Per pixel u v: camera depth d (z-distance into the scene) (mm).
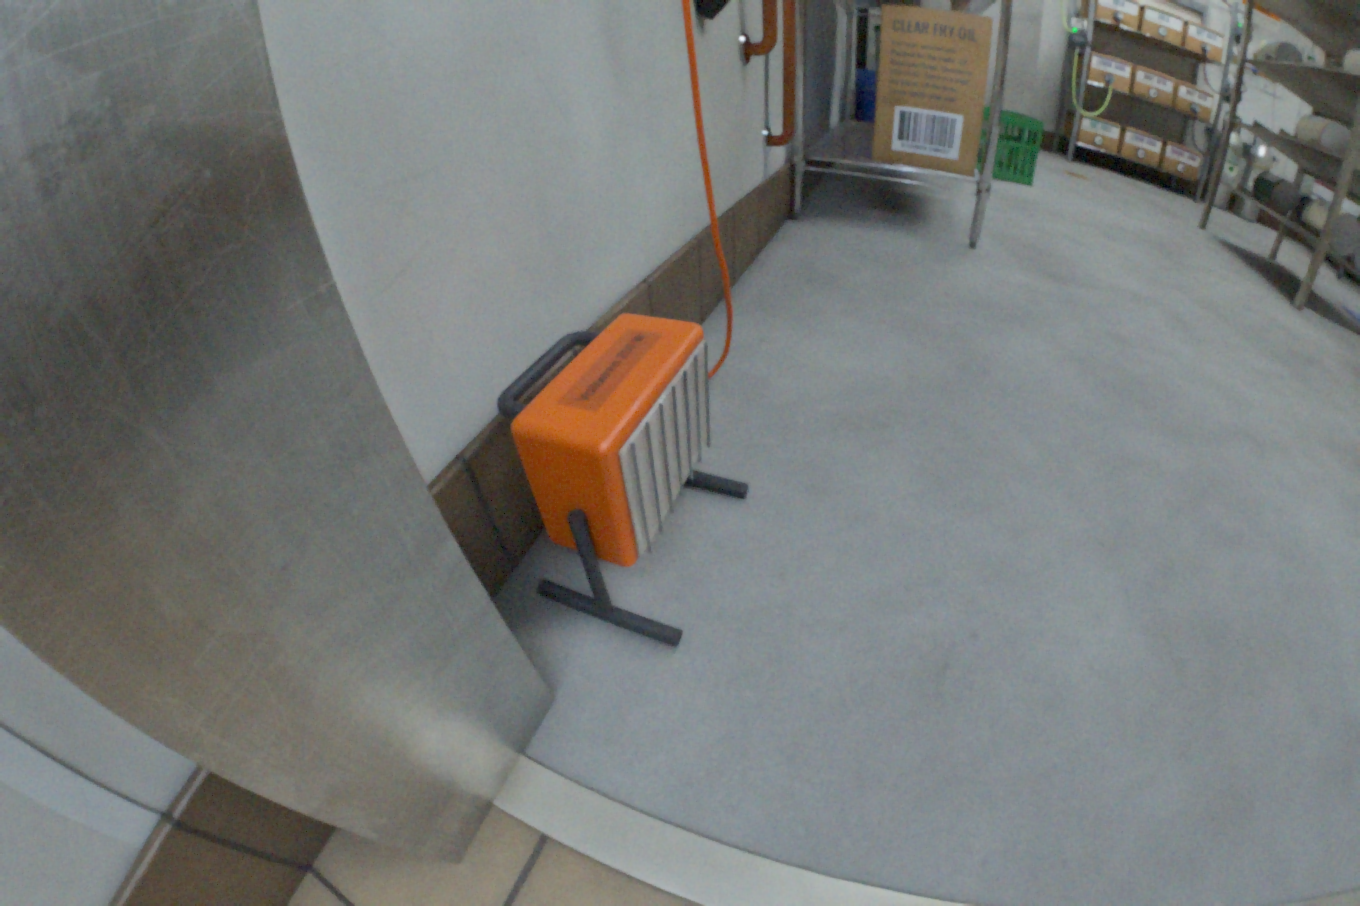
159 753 155
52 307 59
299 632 149
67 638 68
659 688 365
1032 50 1529
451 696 240
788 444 564
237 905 172
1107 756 273
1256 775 212
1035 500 476
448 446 357
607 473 300
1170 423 555
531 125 345
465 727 255
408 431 317
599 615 403
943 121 919
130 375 84
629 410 311
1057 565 413
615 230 503
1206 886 168
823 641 386
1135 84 1944
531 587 439
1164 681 304
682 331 379
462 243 321
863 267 938
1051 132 2703
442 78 255
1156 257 1122
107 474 81
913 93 906
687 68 545
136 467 89
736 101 721
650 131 511
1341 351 751
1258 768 215
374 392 168
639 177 518
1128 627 351
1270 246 1623
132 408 86
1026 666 345
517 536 445
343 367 153
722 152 719
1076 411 584
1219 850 183
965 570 423
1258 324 825
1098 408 587
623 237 521
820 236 1078
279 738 140
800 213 1217
